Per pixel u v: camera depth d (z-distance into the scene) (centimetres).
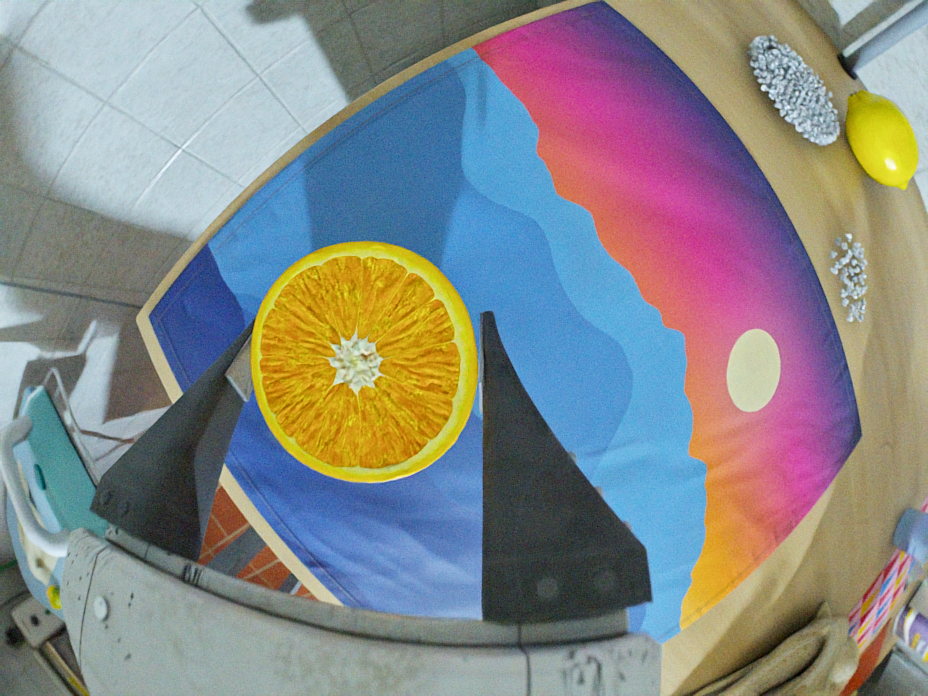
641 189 13.8
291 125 46.4
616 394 14.1
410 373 10.7
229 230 14.1
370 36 38.8
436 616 14.5
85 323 39.6
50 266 25.5
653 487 14.2
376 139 13.9
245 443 14.4
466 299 14.1
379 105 13.9
